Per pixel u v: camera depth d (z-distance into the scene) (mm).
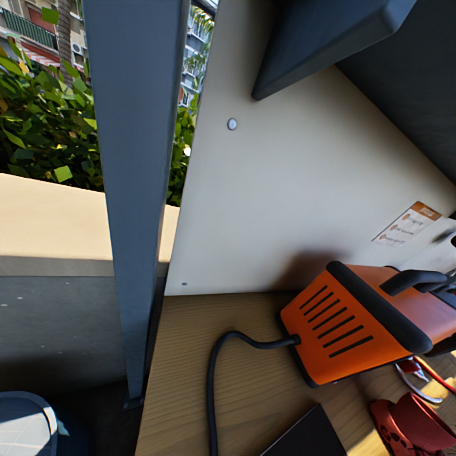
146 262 182
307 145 185
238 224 237
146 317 262
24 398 314
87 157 587
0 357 348
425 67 111
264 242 282
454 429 254
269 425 207
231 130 155
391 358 174
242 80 133
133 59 84
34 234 234
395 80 132
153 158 116
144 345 335
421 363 384
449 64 103
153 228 155
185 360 235
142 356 374
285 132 169
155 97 96
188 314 296
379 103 168
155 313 399
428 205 348
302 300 289
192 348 251
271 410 220
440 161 243
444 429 206
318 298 260
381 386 307
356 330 203
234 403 213
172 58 87
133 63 85
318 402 248
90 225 291
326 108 164
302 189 226
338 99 162
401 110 165
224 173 181
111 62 83
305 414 229
